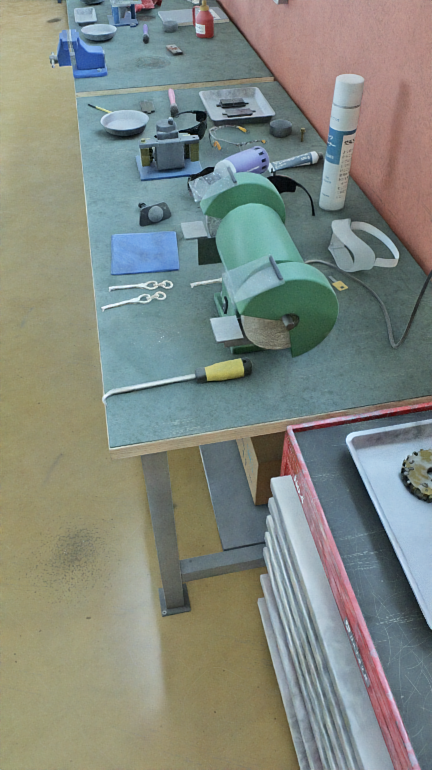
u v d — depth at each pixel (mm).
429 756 630
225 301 1146
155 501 1200
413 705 664
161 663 1502
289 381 1090
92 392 2166
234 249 1055
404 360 1128
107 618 1583
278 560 991
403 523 824
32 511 1816
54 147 3605
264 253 1001
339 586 778
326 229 1455
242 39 2511
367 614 737
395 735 651
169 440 1001
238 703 1436
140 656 1514
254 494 1582
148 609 1600
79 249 2823
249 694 1450
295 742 1098
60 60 2181
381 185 1502
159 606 1605
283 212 1194
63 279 2655
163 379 1096
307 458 906
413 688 677
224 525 1564
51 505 1830
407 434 913
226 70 2247
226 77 2195
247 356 1138
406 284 1296
